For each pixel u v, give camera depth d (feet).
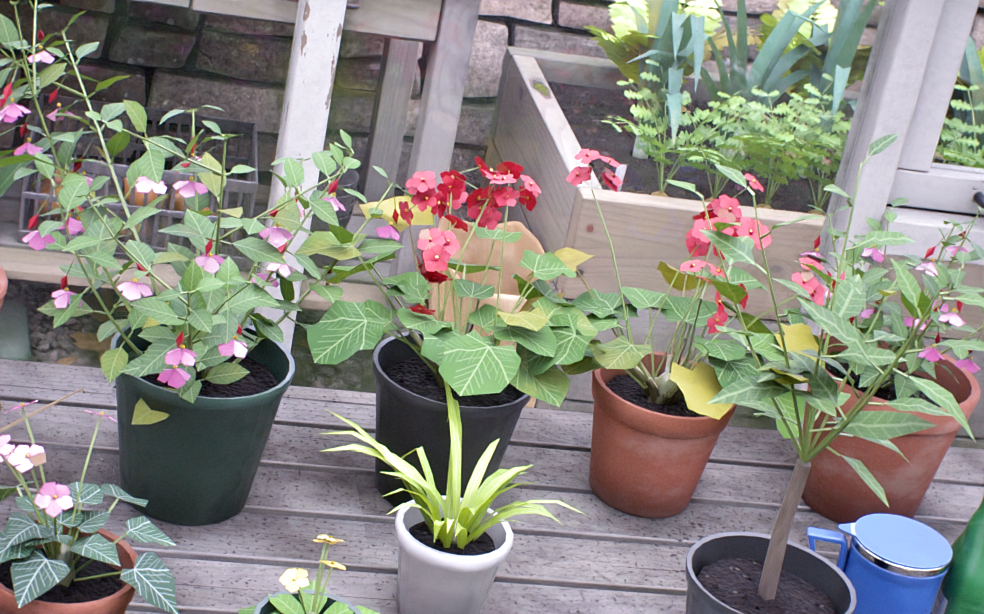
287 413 6.643
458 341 5.736
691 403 6.002
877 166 6.914
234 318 5.122
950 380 6.726
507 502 6.386
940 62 6.840
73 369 6.648
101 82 5.934
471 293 6.204
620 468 6.381
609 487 6.441
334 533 6.041
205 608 5.581
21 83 5.972
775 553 5.421
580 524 6.346
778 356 6.189
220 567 5.771
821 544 6.507
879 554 5.825
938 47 6.815
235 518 6.016
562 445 6.795
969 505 6.928
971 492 7.017
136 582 4.948
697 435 6.280
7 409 6.341
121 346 5.679
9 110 5.430
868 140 6.878
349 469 6.400
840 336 4.962
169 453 5.786
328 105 6.538
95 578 5.111
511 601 5.885
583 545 6.236
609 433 6.363
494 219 6.194
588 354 6.178
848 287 5.412
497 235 6.289
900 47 6.732
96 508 5.929
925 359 6.336
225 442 5.785
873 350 5.135
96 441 6.267
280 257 5.459
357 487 6.301
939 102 6.905
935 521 6.809
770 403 6.180
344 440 6.551
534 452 6.709
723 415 6.301
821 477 6.618
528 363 5.979
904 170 7.004
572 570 6.096
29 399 6.436
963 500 6.953
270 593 5.700
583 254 6.534
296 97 6.509
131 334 5.709
